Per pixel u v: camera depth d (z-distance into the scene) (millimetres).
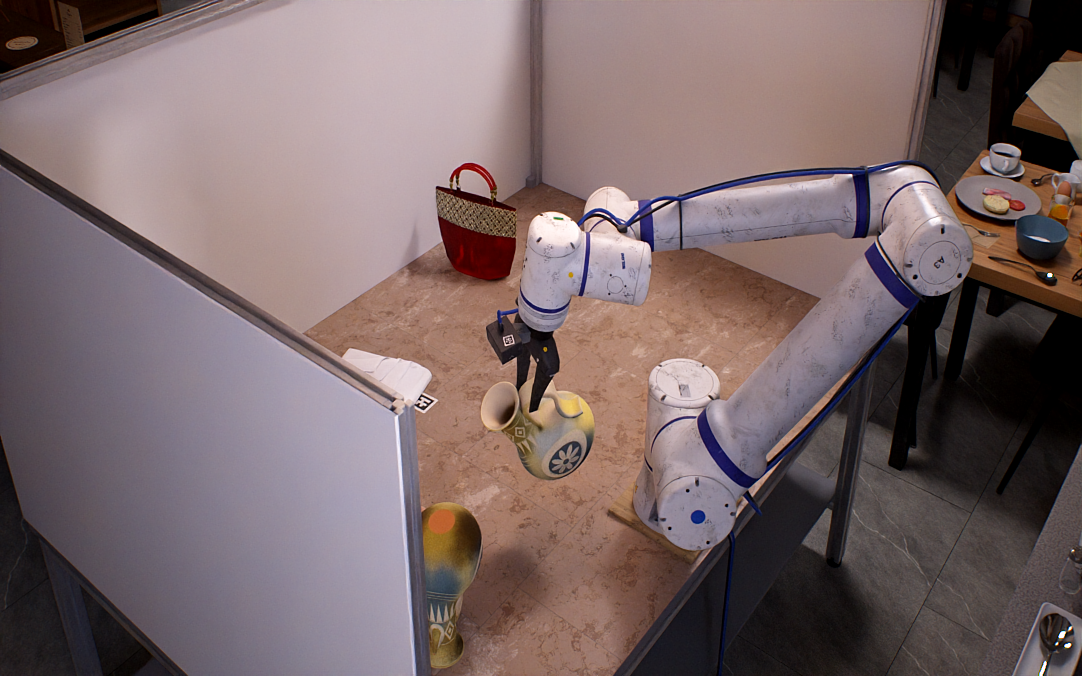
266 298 2816
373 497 1387
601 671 2086
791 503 3217
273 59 2616
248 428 1545
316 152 2814
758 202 2000
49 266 1801
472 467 2537
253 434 1542
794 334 2001
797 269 3114
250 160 2645
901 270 1875
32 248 1821
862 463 3735
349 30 2789
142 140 2385
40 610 3224
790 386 1989
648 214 1977
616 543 2347
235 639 1859
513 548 2335
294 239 2837
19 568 3354
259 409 1503
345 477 1416
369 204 3032
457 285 3152
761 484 2495
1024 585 2023
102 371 1815
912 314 3581
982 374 4129
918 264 1847
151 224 2466
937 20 2576
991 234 3335
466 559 2006
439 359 2869
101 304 1720
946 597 3271
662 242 2020
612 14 3217
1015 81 4340
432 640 2063
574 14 3310
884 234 1917
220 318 1481
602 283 1902
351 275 3054
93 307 1744
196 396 1617
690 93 3136
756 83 2984
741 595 2939
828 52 2815
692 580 2295
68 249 1726
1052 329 3479
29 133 2170
